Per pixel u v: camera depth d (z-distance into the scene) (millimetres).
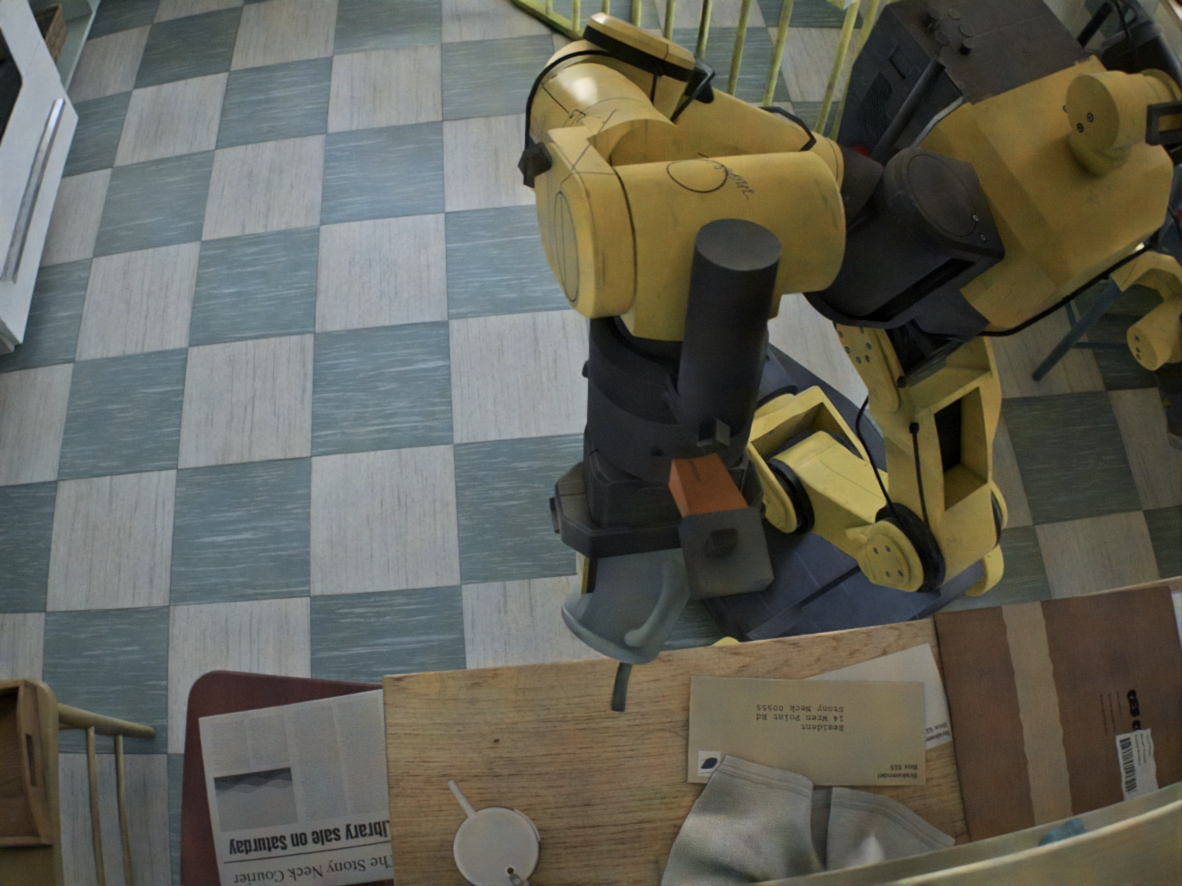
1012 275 799
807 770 904
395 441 2028
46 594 1877
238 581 1900
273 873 1251
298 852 1265
